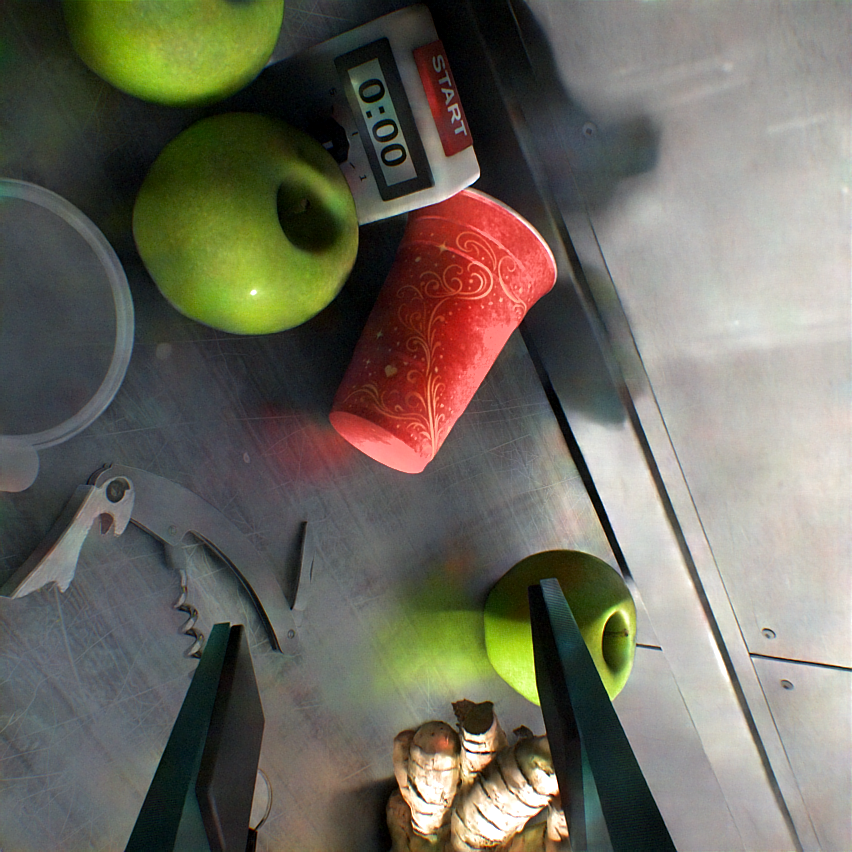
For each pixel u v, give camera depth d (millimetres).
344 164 409
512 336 548
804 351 481
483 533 522
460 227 428
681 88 439
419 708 480
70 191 353
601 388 559
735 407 525
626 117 463
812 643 595
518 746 399
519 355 552
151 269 348
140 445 370
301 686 425
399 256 443
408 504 479
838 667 593
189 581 384
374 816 455
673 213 478
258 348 414
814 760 658
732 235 467
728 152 444
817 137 417
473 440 518
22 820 332
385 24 375
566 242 519
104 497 345
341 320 450
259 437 412
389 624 466
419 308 419
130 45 315
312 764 428
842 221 433
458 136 395
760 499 553
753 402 517
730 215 461
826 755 648
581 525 593
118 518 348
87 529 339
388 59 375
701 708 680
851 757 636
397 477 474
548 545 566
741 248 468
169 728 375
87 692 351
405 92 380
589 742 113
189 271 333
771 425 519
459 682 503
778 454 527
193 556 386
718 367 516
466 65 485
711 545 596
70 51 354
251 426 409
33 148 343
